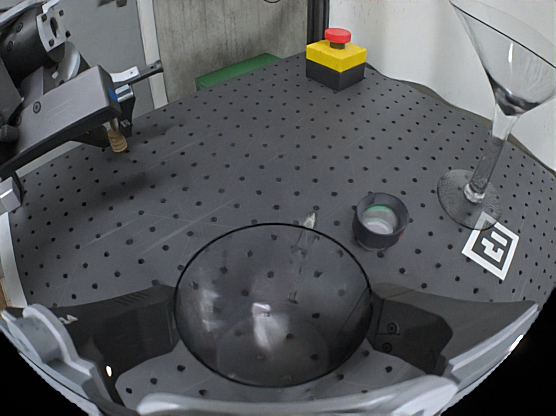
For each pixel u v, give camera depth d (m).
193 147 0.370
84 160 0.352
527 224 0.238
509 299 0.173
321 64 0.470
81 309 0.078
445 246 0.243
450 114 0.418
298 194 0.313
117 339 0.078
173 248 0.258
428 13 0.423
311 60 0.482
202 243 0.263
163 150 0.366
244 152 0.361
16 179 0.308
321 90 0.471
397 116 0.414
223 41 1.414
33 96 0.166
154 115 0.428
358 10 0.529
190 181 0.325
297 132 0.389
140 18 1.095
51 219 0.272
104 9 0.974
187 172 0.336
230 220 0.284
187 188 0.320
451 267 0.223
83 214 0.283
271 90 0.473
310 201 0.300
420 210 0.281
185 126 0.404
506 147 0.351
